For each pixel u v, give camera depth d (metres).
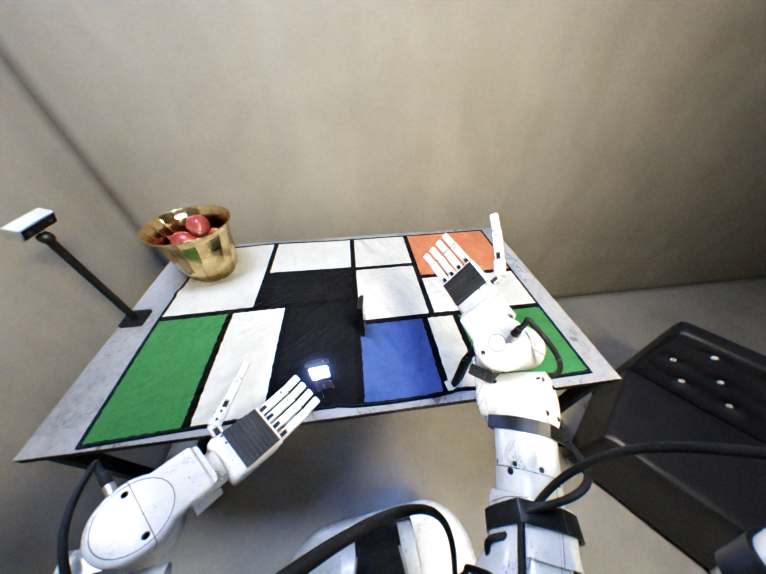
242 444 0.394
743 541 0.108
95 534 0.259
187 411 0.555
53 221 0.550
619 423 0.929
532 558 0.250
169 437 0.518
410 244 1.031
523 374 0.367
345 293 0.824
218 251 0.790
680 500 0.806
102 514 0.270
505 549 0.267
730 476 0.809
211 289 0.831
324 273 0.897
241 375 0.468
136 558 0.259
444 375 0.614
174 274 0.892
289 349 0.670
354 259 0.957
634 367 1.069
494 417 0.360
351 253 0.985
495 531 0.290
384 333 0.708
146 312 0.748
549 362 0.644
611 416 0.960
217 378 0.610
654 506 0.888
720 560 0.113
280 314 0.758
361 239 1.057
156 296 0.813
